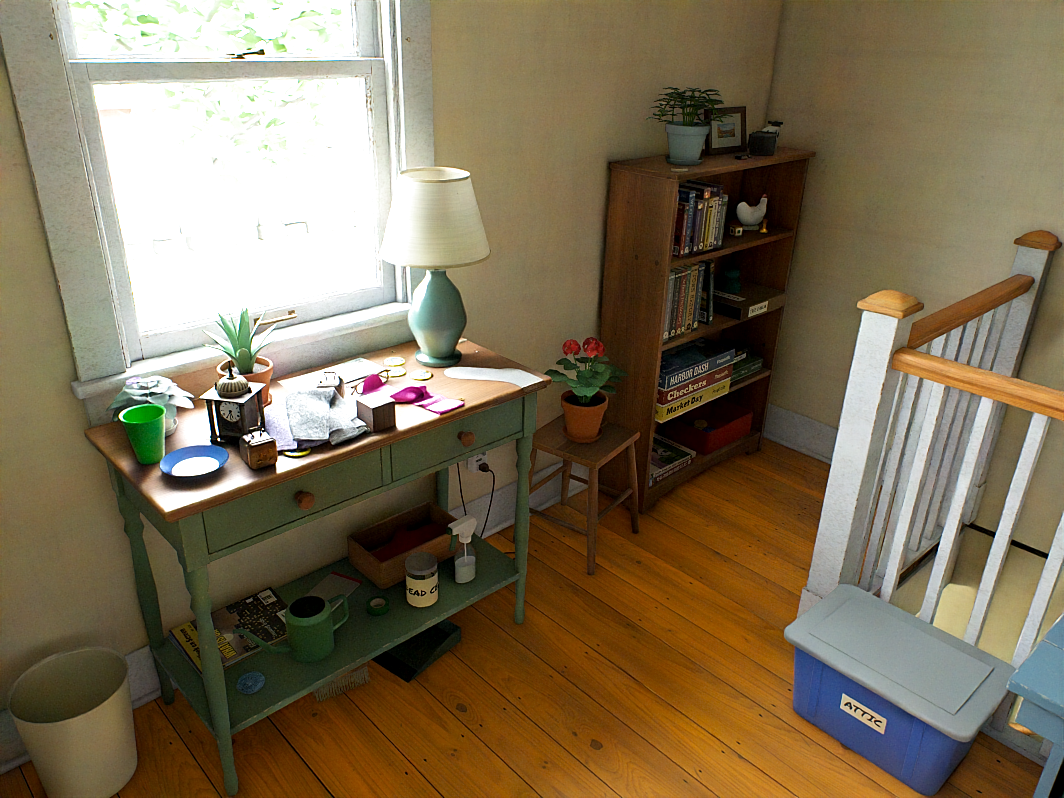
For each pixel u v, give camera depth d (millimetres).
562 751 2072
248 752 2049
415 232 1995
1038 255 2654
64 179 1669
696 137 2635
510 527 2959
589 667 2337
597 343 2552
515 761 2041
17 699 1867
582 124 2601
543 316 2769
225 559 2237
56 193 1667
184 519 1604
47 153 1635
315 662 2062
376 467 1895
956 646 2078
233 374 1763
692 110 2675
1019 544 2998
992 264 2809
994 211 2762
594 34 2513
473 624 2488
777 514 3080
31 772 1990
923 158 2877
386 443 1864
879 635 2102
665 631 2481
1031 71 2585
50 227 1680
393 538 2448
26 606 1919
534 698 2228
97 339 1810
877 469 2251
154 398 1765
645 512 3063
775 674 2336
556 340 2853
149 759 2027
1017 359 2792
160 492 1609
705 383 3009
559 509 3074
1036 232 2663
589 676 2306
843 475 2235
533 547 2852
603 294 2894
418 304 2138
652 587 2669
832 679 2060
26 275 1695
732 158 2825
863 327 2079
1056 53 2528
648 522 3010
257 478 1665
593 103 2604
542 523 2987
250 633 1956
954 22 2701
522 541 2358
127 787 1955
